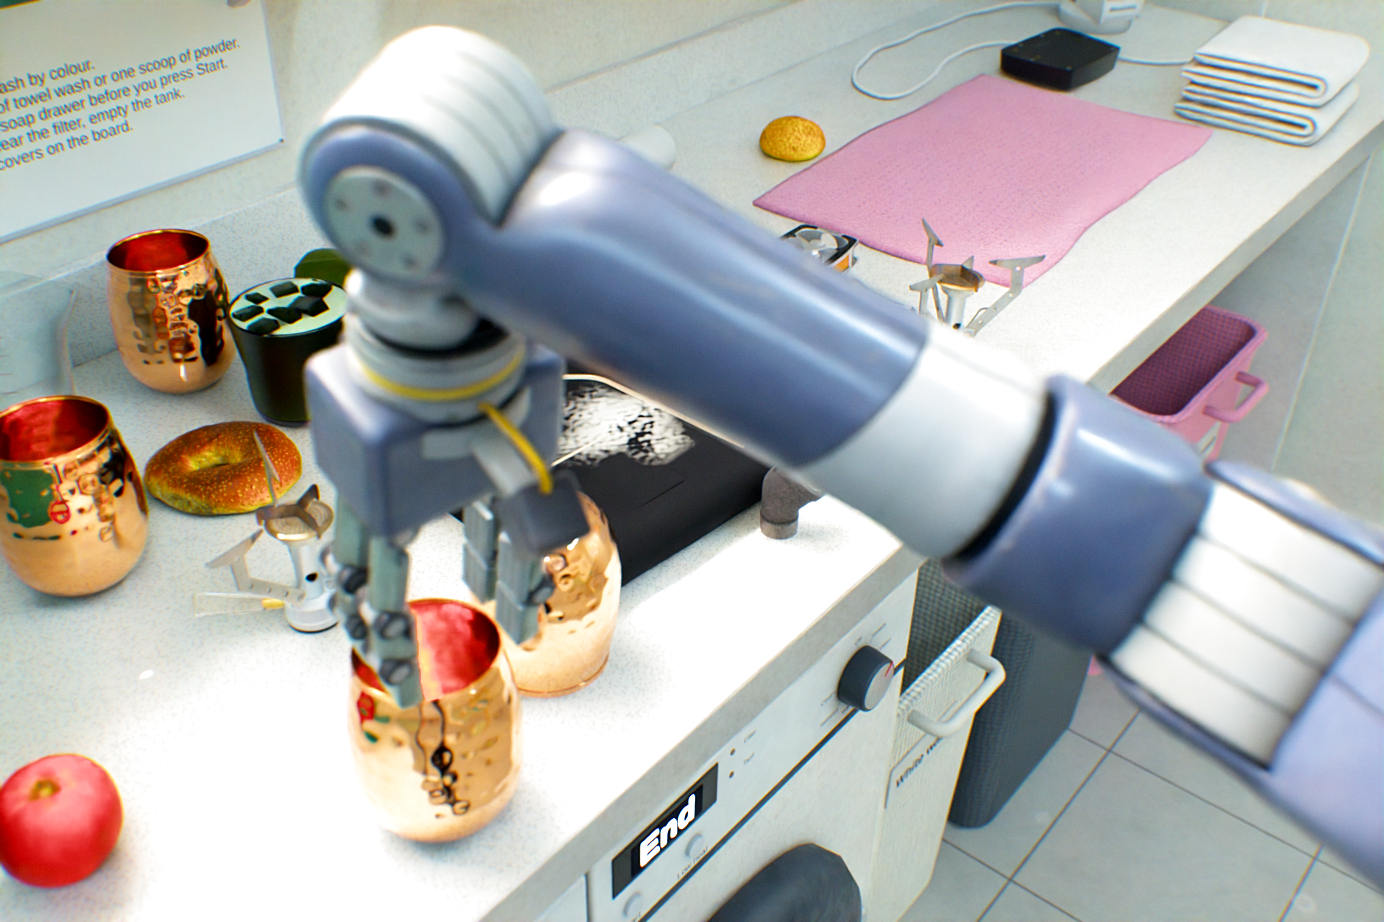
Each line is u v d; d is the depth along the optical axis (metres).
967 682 1.538
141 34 1.049
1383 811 0.340
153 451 1.005
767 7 1.675
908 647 1.685
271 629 0.848
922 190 1.413
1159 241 1.332
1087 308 1.216
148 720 0.783
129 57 1.049
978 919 1.753
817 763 1.053
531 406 0.511
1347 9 1.837
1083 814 1.899
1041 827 1.878
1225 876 1.816
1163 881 1.807
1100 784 1.944
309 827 0.722
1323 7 1.855
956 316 1.103
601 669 0.818
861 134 1.534
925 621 1.649
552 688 0.799
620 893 0.855
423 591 0.881
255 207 1.177
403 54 0.424
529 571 0.593
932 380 0.420
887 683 1.024
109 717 0.784
